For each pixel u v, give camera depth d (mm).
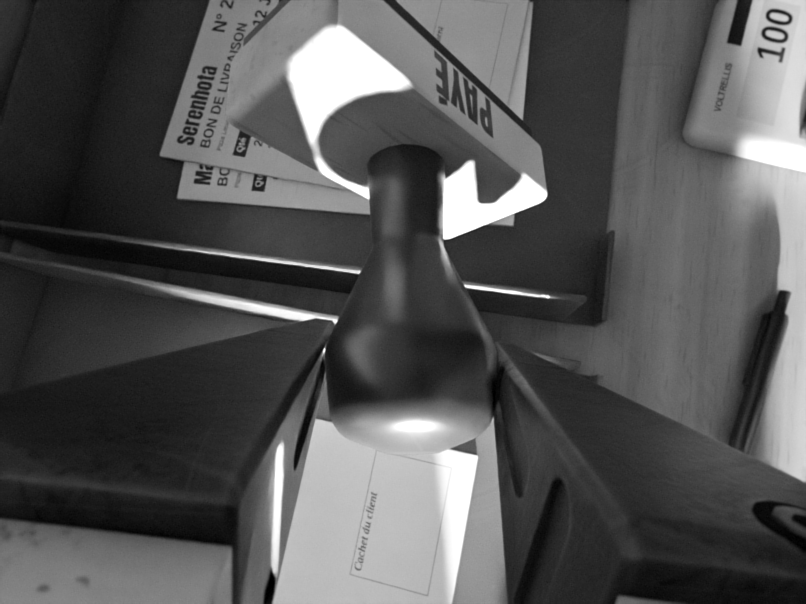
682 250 299
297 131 85
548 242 305
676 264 298
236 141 336
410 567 278
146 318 324
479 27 333
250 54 82
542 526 60
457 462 285
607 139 314
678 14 327
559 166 314
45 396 50
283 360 71
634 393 287
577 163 313
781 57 296
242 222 330
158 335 321
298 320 286
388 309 73
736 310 290
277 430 52
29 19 342
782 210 297
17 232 292
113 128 353
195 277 329
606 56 324
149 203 339
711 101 294
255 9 354
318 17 69
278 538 62
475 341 73
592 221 305
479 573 276
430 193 87
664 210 305
